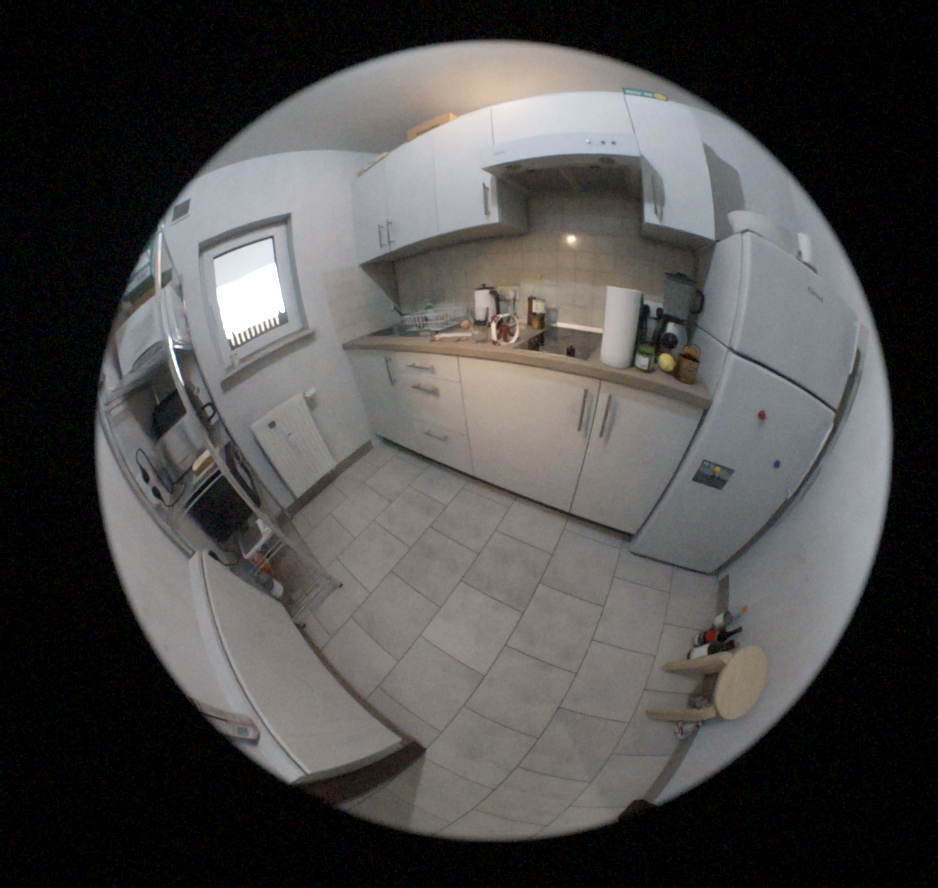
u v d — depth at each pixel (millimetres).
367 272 1329
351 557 1123
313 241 872
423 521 1336
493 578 1052
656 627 725
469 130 444
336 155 541
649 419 715
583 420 862
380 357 1273
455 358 1005
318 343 1234
